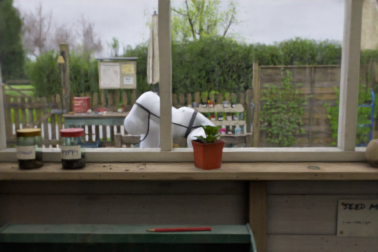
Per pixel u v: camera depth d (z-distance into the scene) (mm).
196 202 1071
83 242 863
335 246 1078
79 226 926
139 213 1080
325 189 1061
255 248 810
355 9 969
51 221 1091
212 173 935
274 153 1021
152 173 938
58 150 1047
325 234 1078
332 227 1074
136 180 1019
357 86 993
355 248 1078
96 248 944
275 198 1063
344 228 1067
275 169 949
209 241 856
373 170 933
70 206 1081
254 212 1023
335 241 1076
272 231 1080
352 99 998
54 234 862
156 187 1071
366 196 1056
